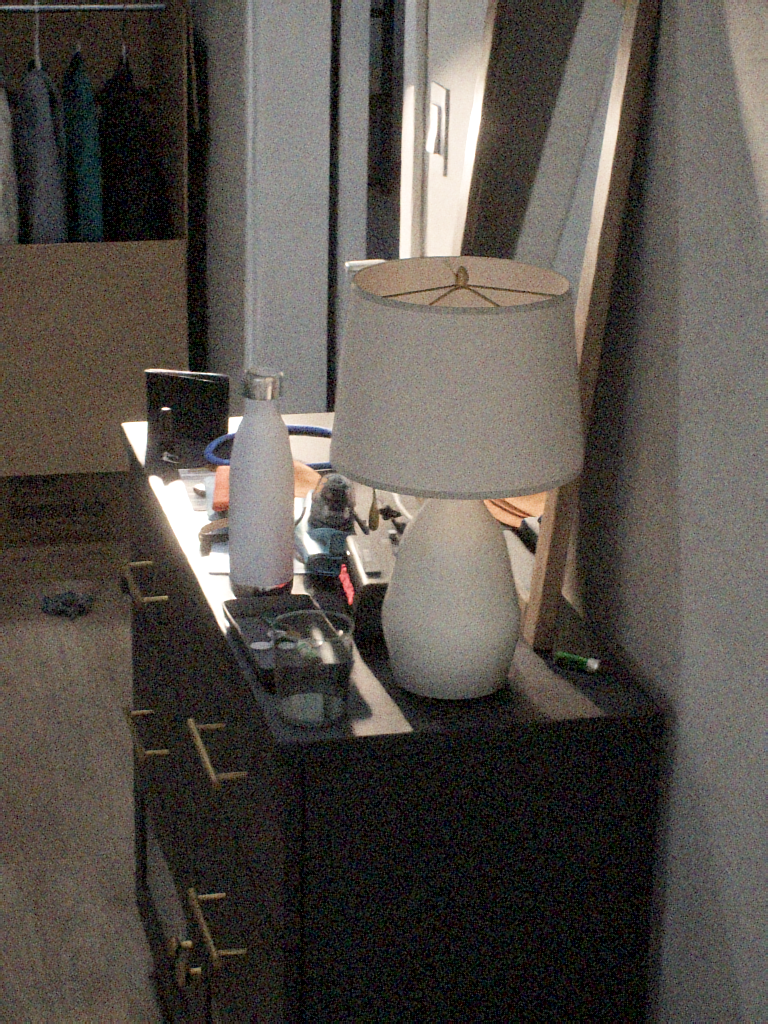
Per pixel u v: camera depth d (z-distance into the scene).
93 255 4.909
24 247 4.879
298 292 4.547
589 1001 2.582
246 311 4.605
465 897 2.507
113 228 5.254
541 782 2.486
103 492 5.083
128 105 4.947
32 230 4.923
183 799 3.078
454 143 3.202
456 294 2.529
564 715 2.471
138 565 3.218
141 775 3.450
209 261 5.060
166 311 4.952
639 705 2.499
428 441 2.346
